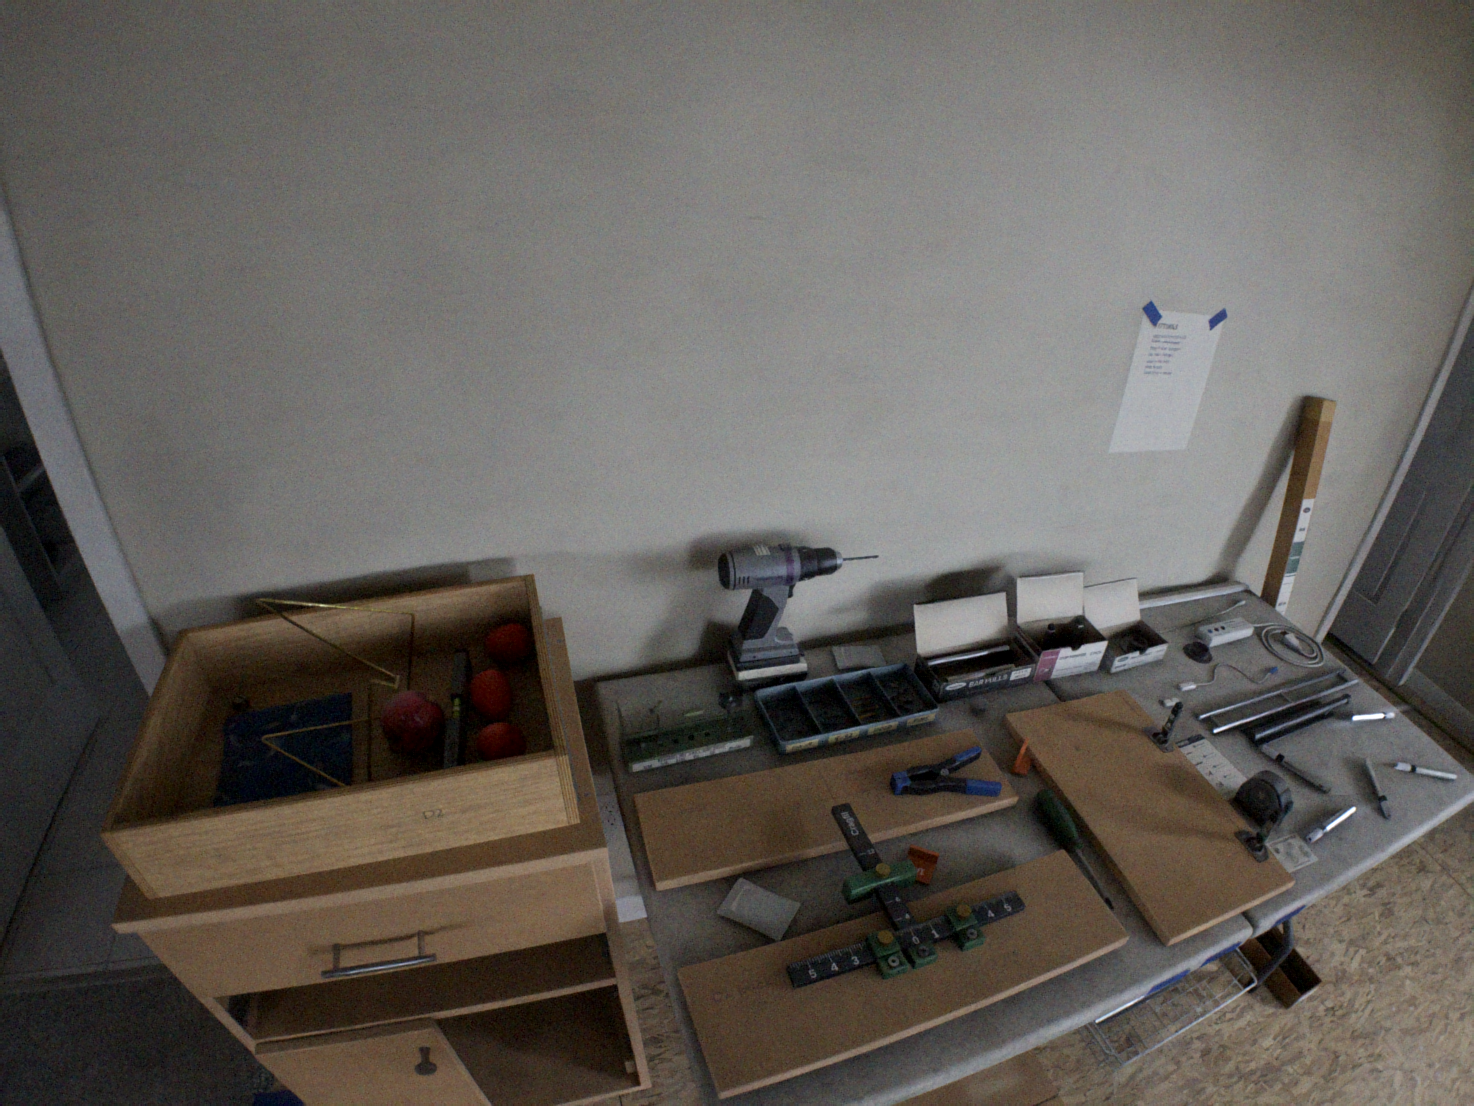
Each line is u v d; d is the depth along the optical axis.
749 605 1.172
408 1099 0.978
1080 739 1.174
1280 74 0.985
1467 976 1.601
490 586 0.968
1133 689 1.324
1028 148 0.950
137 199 0.601
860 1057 0.750
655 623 1.214
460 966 0.960
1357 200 1.194
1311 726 1.279
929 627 1.284
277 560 0.909
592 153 0.777
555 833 0.787
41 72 0.485
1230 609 1.593
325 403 0.824
